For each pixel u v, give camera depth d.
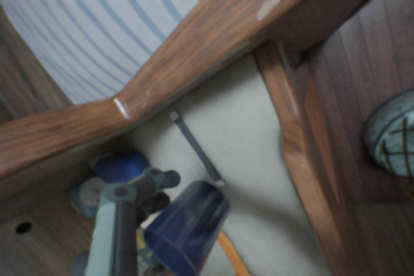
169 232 0.157
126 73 0.237
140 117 0.137
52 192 0.379
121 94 0.130
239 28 0.069
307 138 0.119
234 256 0.258
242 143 0.167
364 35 0.656
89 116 0.118
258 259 0.247
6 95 0.405
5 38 0.391
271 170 0.164
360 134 0.809
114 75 0.245
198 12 0.074
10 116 0.414
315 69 0.782
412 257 0.658
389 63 0.657
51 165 0.180
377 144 0.640
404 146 0.518
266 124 0.145
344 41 0.692
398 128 0.583
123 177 0.268
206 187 0.212
